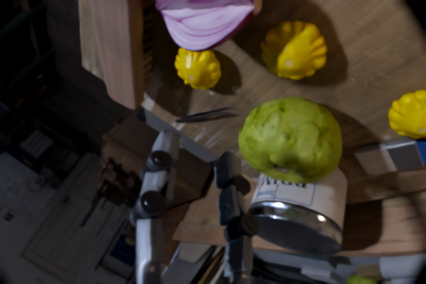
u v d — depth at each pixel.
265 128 0.184
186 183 1.075
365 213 0.334
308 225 0.226
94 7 0.179
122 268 3.621
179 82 0.279
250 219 0.117
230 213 0.120
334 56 0.173
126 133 1.039
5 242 2.967
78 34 1.604
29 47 1.662
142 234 0.090
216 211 0.897
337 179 0.264
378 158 0.225
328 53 0.174
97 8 0.179
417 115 0.152
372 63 0.163
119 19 0.180
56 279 3.121
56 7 1.446
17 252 3.006
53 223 3.412
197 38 0.154
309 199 0.243
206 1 0.139
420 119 0.151
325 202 0.243
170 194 0.104
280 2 0.158
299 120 0.174
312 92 0.211
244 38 0.196
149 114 0.928
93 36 0.273
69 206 3.605
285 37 0.158
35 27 1.737
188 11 0.154
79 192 3.755
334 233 0.230
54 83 2.472
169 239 1.383
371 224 0.313
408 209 0.272
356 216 0.346
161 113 0.355
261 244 0.523
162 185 0.105
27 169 3.478
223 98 0.269
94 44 0.285
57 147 3.828
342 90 0.194
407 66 0.150
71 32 1.616
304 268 0.771
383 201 0.316
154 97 0.327
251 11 0.133
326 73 0.189
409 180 0.240
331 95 0.204
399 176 0.243
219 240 0.718
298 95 0.220
